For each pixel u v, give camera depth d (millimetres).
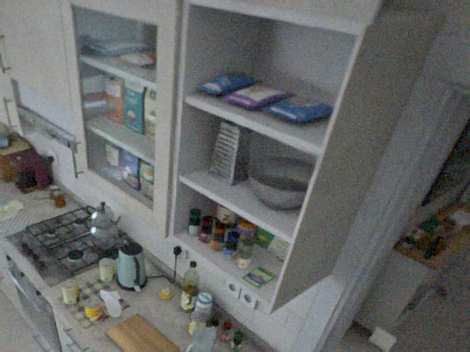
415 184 1034
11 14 1599
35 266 2148
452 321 3191
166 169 1245
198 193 1367
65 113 1665
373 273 1342
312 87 1077
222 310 1876
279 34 1084
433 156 990
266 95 1010
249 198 1157
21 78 1786
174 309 1940
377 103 834
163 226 1398
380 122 895
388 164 1012
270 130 923
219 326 1864
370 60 722
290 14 761
